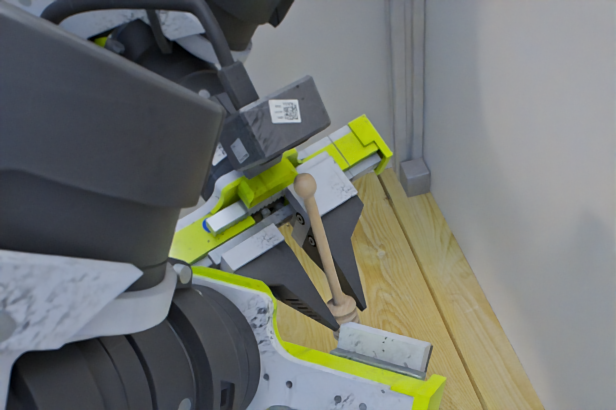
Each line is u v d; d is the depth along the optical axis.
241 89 0.234
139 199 0.089
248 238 0.288
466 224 0.665
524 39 0.412
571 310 0.463
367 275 0.703
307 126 0.238
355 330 0.208
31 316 0.082
